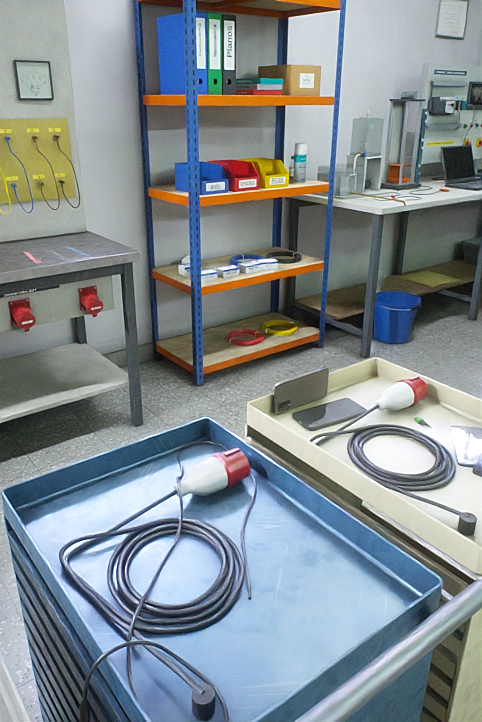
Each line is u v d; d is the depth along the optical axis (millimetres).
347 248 4061
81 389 2522
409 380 1268
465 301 4362
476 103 3936
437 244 4679
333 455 1111
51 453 2467
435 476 1034
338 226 3939
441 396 1296
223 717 639
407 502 908
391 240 4319
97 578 823
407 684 792
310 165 3620
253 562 853
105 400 2902
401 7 3653
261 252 3513
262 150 3367
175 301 3340
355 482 992
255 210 3475
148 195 2984
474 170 3921
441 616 605
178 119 2992
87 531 912
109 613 752
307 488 946
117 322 3157
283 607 778
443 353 3463
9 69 2281
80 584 799
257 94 2795
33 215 2513
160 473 1054
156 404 2867
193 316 2908
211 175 2887
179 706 650
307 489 946
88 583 814
